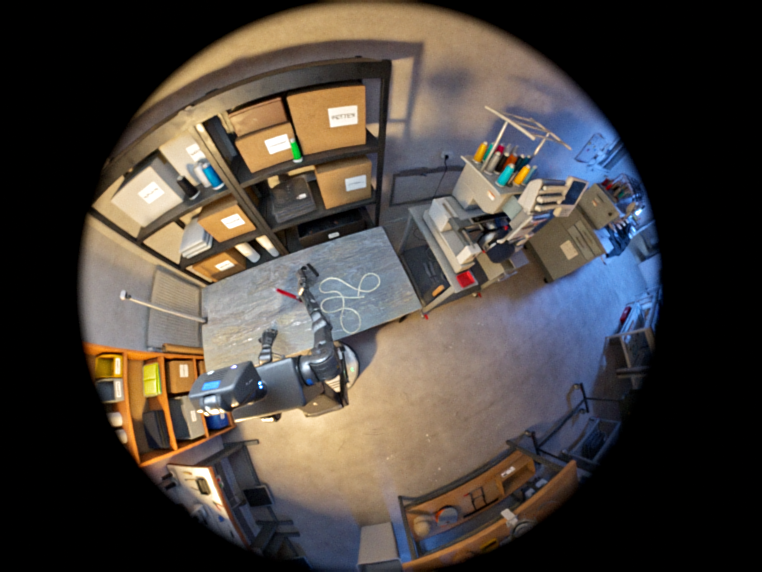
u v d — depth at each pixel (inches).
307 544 33.77
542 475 42.39
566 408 54.45
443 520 34.23
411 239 89.00
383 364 66.74
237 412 16.91
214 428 46.68
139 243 26.62
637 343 51.05
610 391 53.00
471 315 74.17
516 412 57.07
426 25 17.69
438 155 58.96
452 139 52.86
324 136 30.66
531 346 67.97
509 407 58.25
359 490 47.15
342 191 44.46
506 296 77.64
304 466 50.47
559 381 60.31
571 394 56.85
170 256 53.04
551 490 20.38
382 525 39.19
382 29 18.57
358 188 45.33
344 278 49.28
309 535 36.26
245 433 53.83
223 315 44.59
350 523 40.29
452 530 36.67
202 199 29.12
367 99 35.14
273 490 44.73
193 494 21.56
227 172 26.53
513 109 41.02
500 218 38.74
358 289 47.28
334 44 20.40
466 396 61.33
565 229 60.09
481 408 59.08
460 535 34.84
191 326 59.06
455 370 65.48
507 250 36.60
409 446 54.51
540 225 98.12
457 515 34.77
